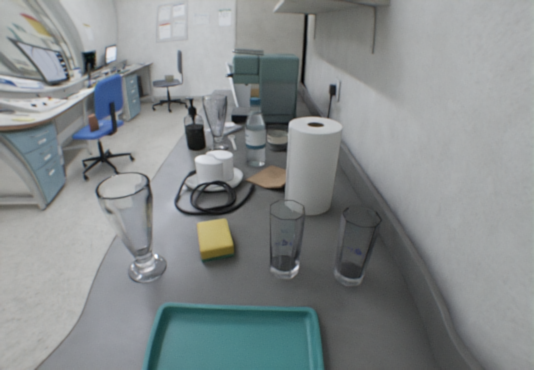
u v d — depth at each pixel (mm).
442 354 336
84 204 2244
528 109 270
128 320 415
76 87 3133
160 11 4371
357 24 854
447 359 325
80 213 2129
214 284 495
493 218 319
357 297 478
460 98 391
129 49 4708
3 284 1468
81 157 3077
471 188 382
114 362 336
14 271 1537
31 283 1451
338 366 368
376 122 750
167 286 486
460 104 394
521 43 287
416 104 545
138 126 3994
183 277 506
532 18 288
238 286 492
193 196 743
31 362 1128
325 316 445
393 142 654
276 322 430
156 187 778
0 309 1345
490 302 309
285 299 472
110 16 4101
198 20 4579
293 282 503
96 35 3765
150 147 3321
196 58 4935
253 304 461
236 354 382
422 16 449
